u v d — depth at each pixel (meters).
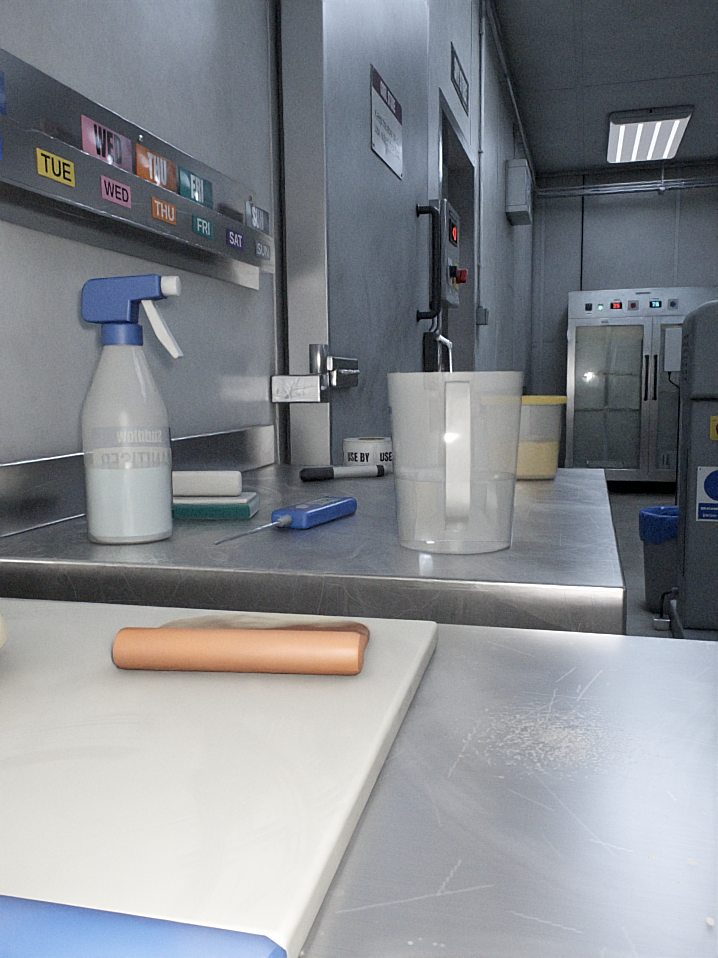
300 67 1.508
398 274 2.112
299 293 1.556
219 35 1.303
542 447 1.208
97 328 0.992
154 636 0.435
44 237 0.895
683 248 8.020
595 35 4.979
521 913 0.265
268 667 0.427
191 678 0.430
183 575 0.680
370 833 0.312
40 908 0.179
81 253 0.959
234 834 0.282
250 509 0.900
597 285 8.247
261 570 0.663
